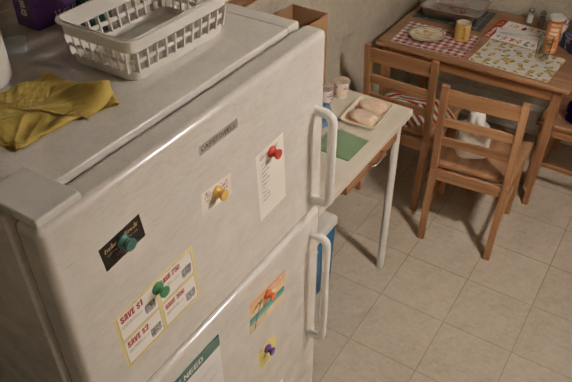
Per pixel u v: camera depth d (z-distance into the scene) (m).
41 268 0.885
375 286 3.000
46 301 0.942
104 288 0.993
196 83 1.151
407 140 3.251
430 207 3.452
